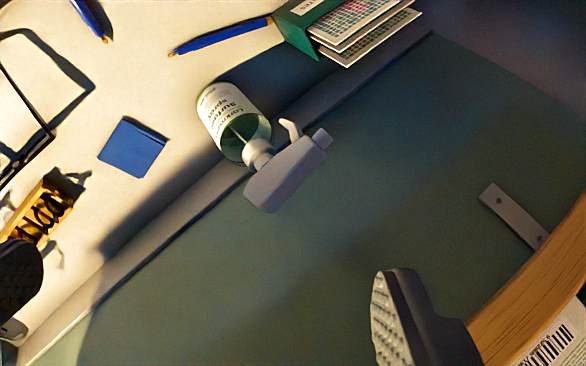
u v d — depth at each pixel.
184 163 0.516
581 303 0.142
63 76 0.357
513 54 0.413
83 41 0.345
